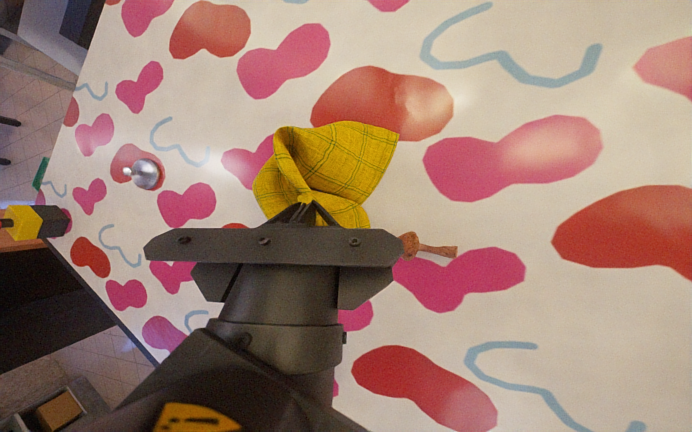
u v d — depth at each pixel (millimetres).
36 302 803
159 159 292
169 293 310
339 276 92
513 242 165
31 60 1723
